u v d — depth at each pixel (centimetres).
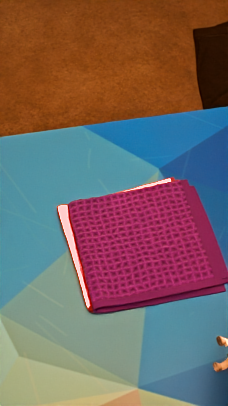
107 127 106.3
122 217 95.5
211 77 221.5
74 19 239.6
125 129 106.0
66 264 93.3
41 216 97.6
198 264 91.2
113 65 226.7
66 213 97.0
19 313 89.4
